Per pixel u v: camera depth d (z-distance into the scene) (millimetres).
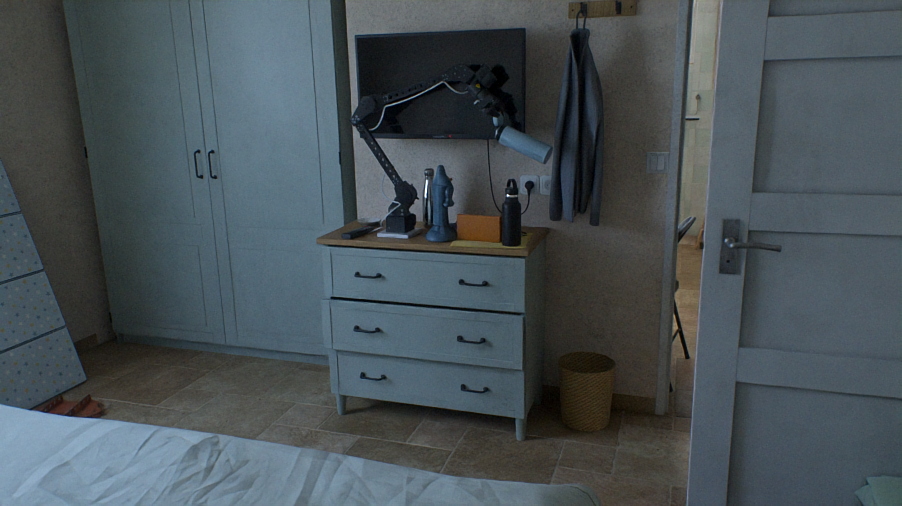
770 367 1930
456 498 1443
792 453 1984
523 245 2719
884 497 1678
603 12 2767
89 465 1666
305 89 3307
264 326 3708
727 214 1866
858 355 1873
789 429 1970
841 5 1696
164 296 3870
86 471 1648
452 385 2908
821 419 1939
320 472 1576
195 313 3831
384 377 2994
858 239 1806
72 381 3496
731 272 1893
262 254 3604
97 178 3818
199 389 3457
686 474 2642
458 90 2886
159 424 3115
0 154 3437
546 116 2947
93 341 4021
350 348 2976
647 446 2841
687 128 5867
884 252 1797
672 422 3033
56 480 1626
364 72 2996
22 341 3306
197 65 3458
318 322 3596
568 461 2742
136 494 1556
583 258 3042
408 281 2857
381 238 2895
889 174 1752
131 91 3616
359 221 3160
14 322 3289
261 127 3429
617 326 3066
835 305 1859
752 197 1839
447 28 2990
